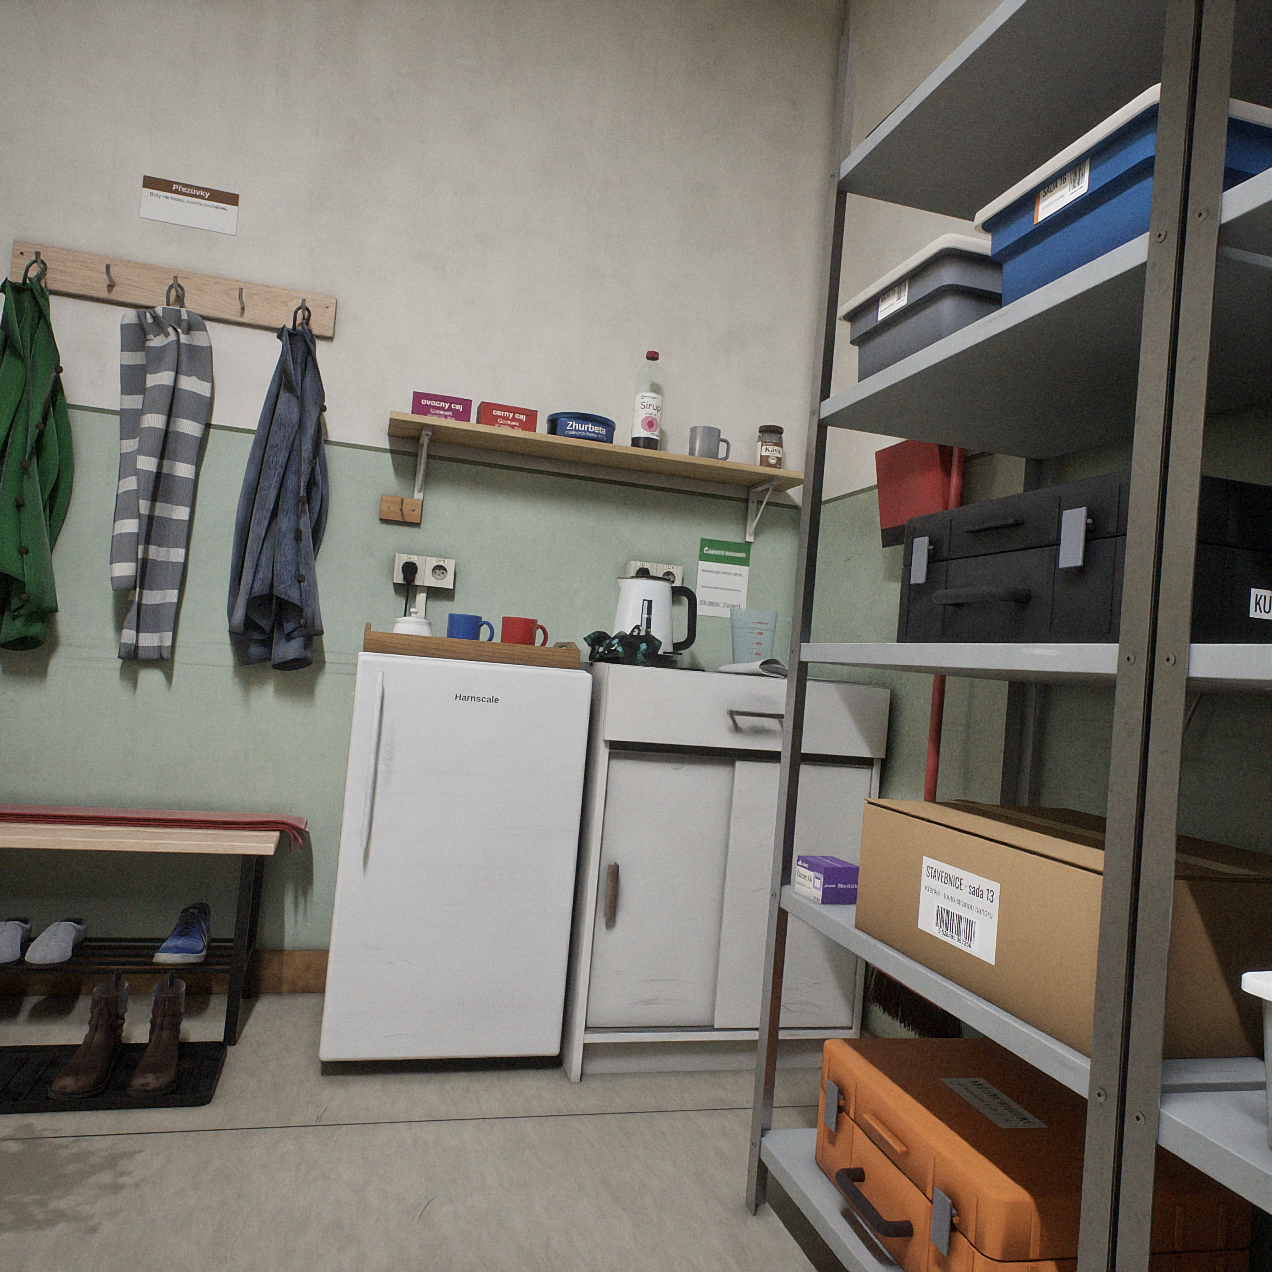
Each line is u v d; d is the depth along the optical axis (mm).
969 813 1315
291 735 2404
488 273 2544
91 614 2289
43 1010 2157
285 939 2397
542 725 2035
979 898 1129
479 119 2542
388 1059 1950
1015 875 1075
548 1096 1942
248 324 2381
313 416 2325
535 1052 2025
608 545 2623
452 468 2515
